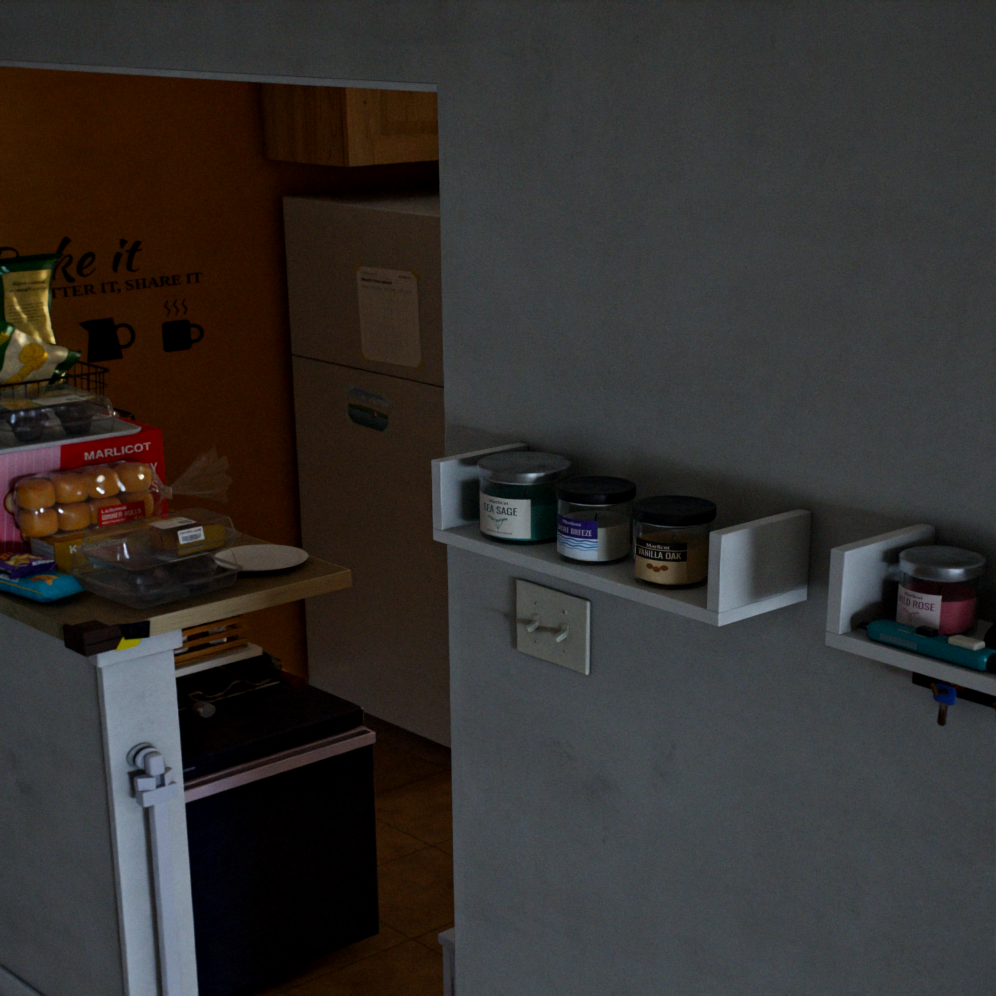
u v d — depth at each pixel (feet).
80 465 10.690
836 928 6.436
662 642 6.673
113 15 8.112
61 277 14.149
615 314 6.397
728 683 6.487
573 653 7.015
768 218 5.804
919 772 5.974
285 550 10.873
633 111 6.090
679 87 5.924
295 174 15.231
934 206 5.359
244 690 12.151
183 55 7.821
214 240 14.917
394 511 15.131
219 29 7.591
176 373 15.047
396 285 14.307
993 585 5.566
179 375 15.071
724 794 6.656
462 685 7.611
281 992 11.961
